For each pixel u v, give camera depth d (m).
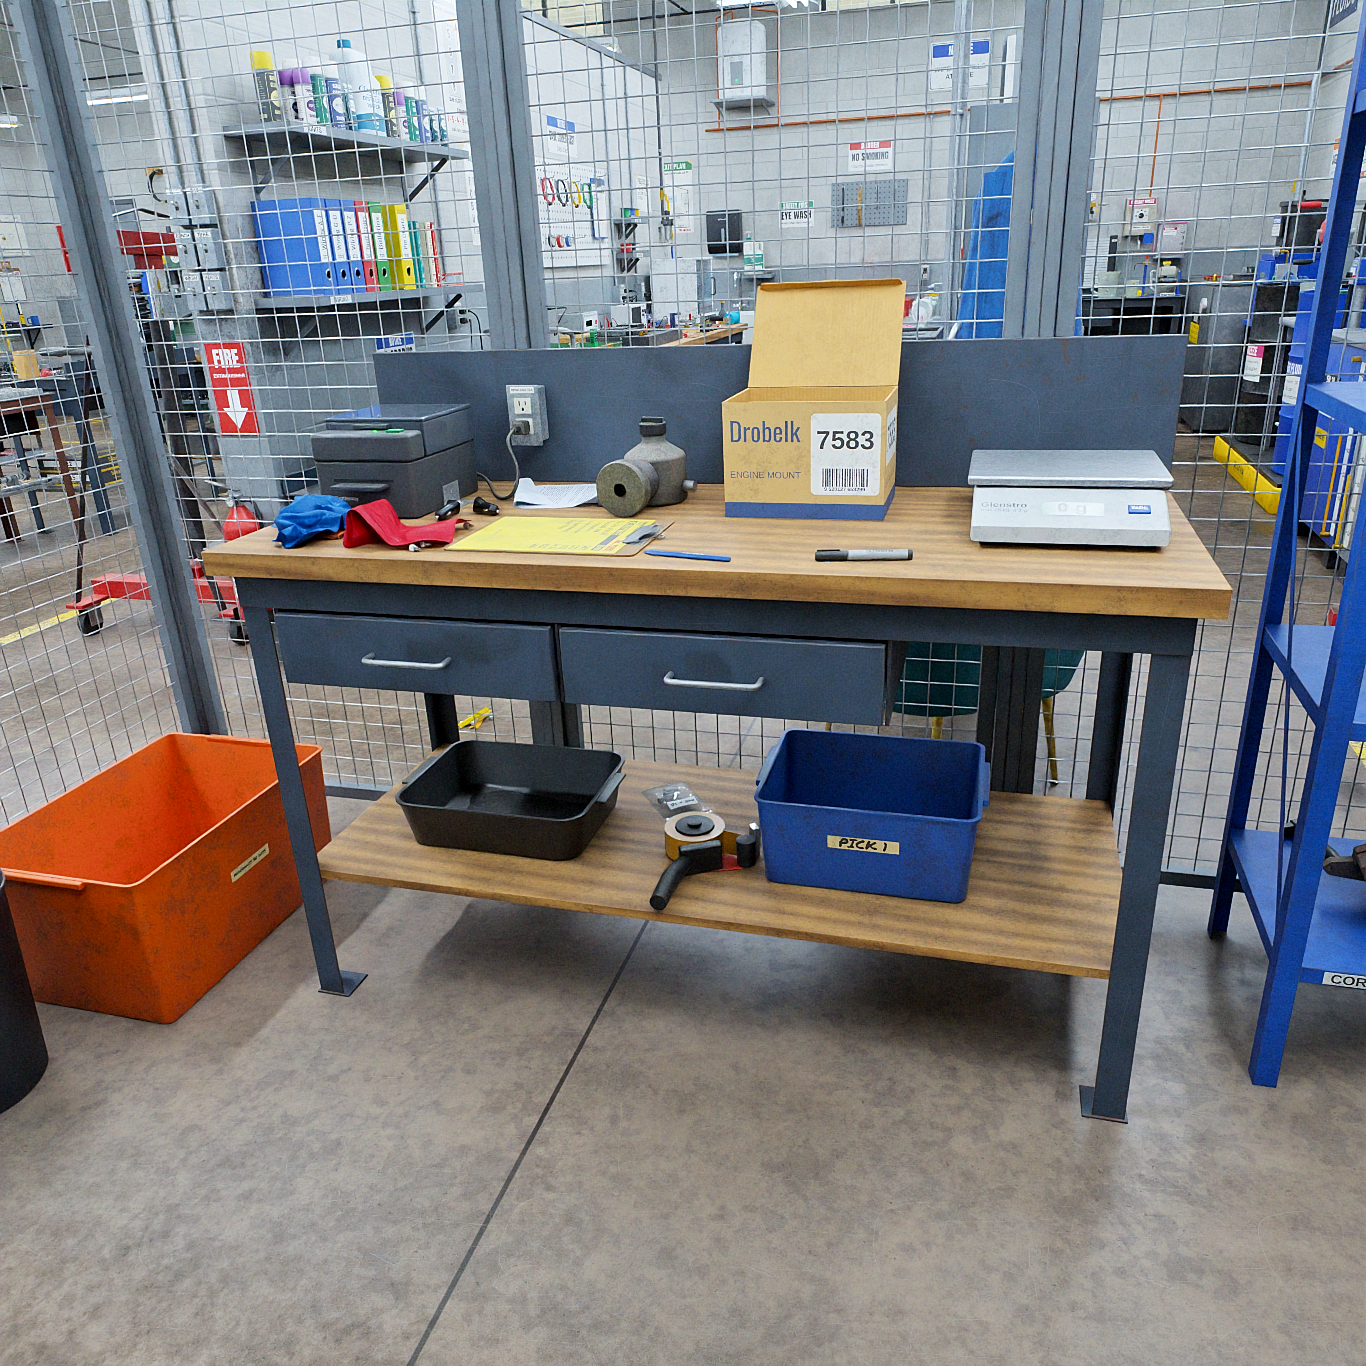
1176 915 2.209
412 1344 1.398
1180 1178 1.592
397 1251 1.532
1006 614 1.445
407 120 3.913
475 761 2.266
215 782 2.528
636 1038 1.930
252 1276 1.503
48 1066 1.927
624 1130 1.727
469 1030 1.969
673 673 1.601
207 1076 1.885
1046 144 1.743
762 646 1.547
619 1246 1.524
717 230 9.056
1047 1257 1.478
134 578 4.313
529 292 2.079
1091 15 1.671
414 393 2.181
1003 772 2.169
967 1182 1.602
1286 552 1.858
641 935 2.223
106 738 3.308
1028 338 1.831
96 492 5.889
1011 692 2.103
